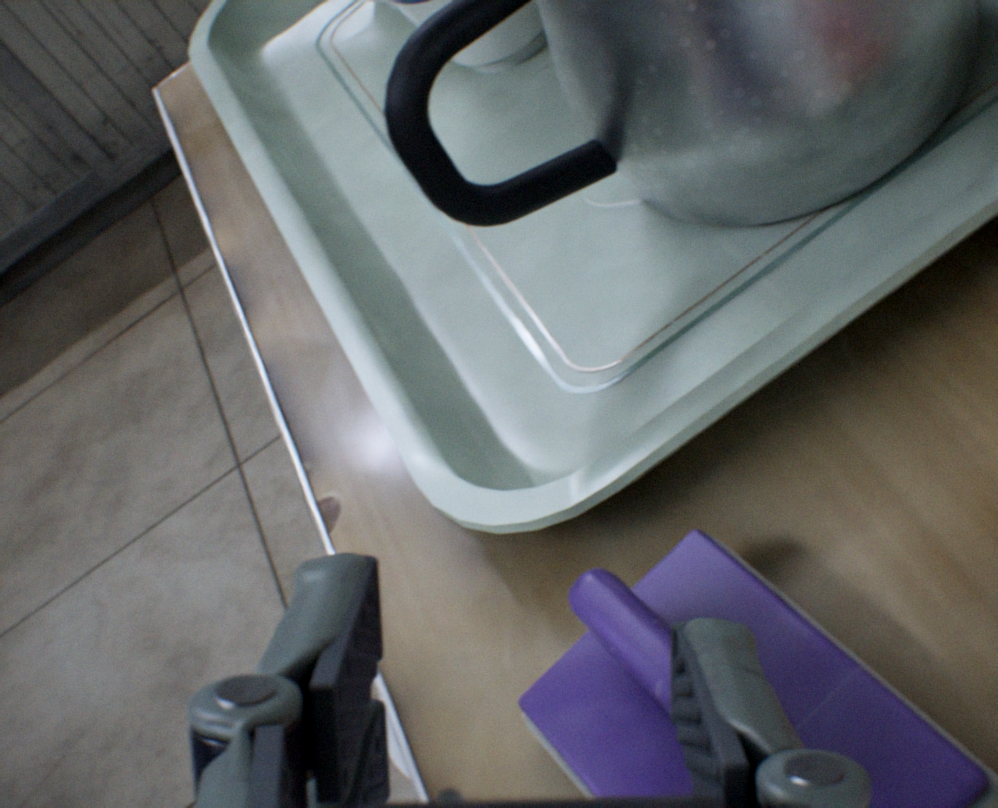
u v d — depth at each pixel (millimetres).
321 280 453
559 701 317
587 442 384
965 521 319
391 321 447
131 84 2055
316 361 470
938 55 367
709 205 394
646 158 384
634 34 357
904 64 360
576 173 395
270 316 498
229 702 183
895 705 278
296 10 616
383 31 571
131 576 1673
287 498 1620
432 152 369
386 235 486
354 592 220
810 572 331
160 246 2094
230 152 581
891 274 340
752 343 376
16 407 2023
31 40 1970
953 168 378
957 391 340
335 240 480
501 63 509
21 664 1676
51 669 1644
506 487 381
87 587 1701
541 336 418
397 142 366
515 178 393
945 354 348
